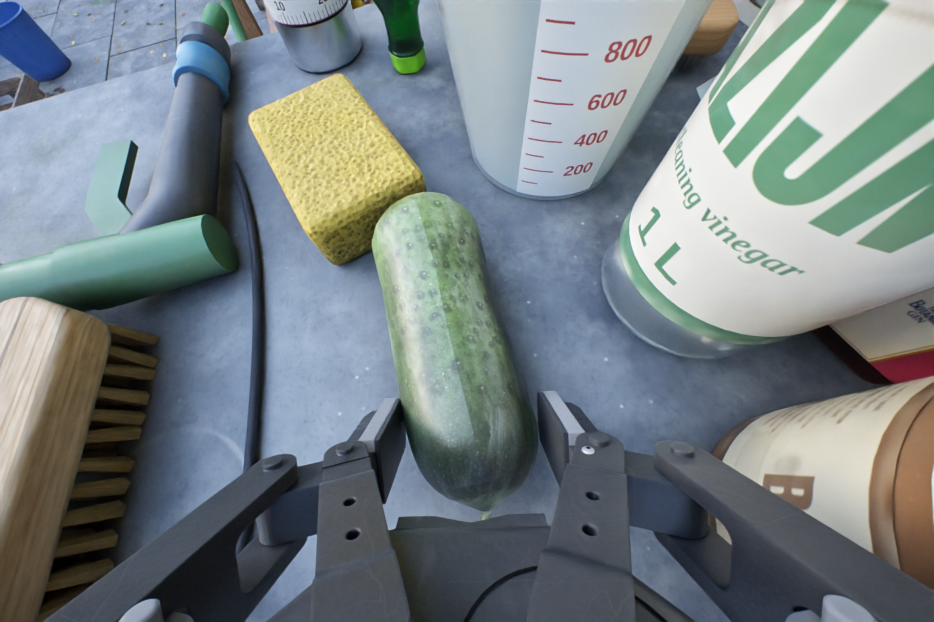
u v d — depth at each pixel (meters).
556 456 0.108
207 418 0.170
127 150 0.217
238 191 0.229
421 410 0.119
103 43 1.985
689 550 0.077
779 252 0.089
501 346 0.131
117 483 0.154
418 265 0.137
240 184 0.224
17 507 0.116
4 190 0.248
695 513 0.079
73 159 0.256
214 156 0.218
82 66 1.906
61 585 0.129
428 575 0.055
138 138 0.260
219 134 0.233
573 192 0.199
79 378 0.141
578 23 0.114
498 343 0.130
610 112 0.148
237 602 0.071
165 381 0.179
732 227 0.094
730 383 0.157
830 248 0.080
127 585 0.056
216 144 0.224
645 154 0.214
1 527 0.112
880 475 0.077
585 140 0.161
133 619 0.050
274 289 0.196
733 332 0.124
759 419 0.136
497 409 0.115
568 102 0.142
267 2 0.234
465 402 0.114
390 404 0.128
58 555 0.130
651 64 0.131
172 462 0.162
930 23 0.052
